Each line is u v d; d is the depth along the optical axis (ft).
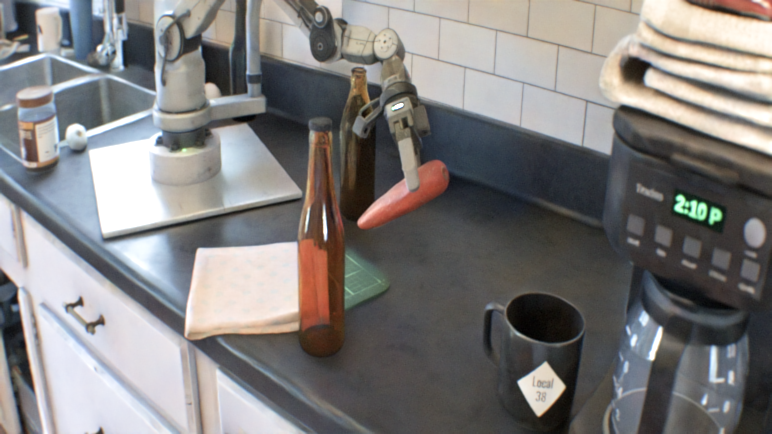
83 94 5.860
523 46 3.840
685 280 1.716
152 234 3.458
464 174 4.207
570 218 3.792
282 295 2.981
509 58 3.915
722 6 1.751
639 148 1.727
